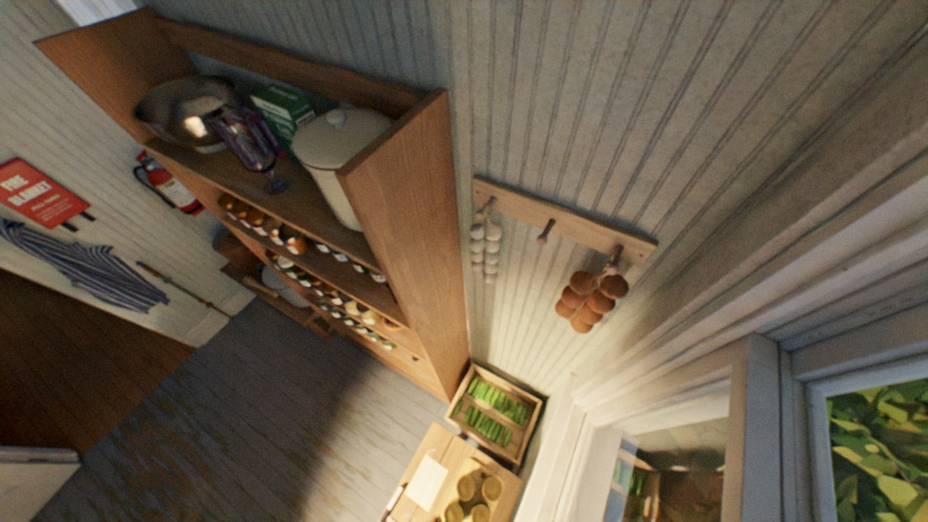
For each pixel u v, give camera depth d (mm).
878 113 272
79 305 2567
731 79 370
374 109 665
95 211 1566
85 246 1584
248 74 893
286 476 1867
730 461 352
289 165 855
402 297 725
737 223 478
